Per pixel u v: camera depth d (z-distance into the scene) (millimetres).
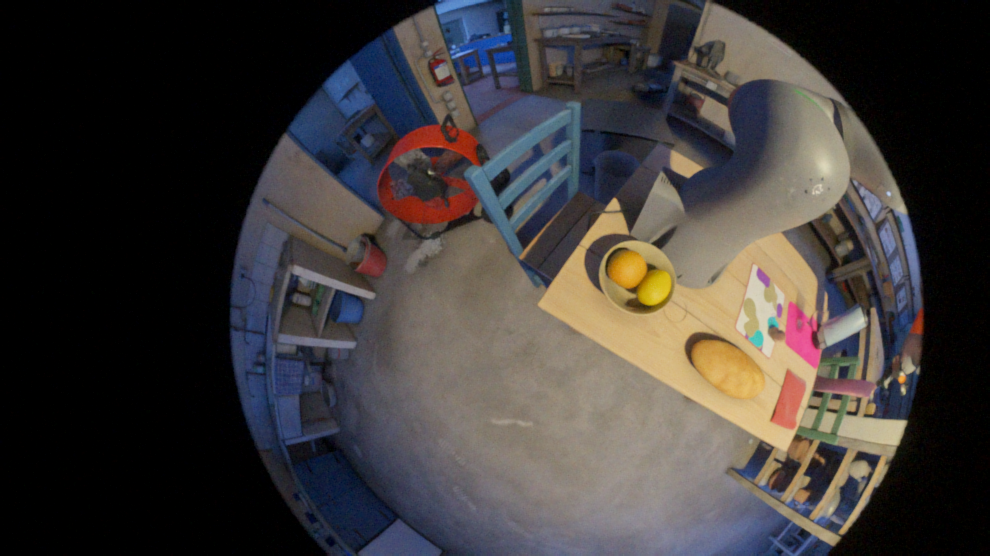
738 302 434
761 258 456
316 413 783
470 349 1147
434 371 1121
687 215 304
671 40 1163
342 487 568
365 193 1372
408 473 986
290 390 369
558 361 1145
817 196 87
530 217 1272
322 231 692
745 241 256
